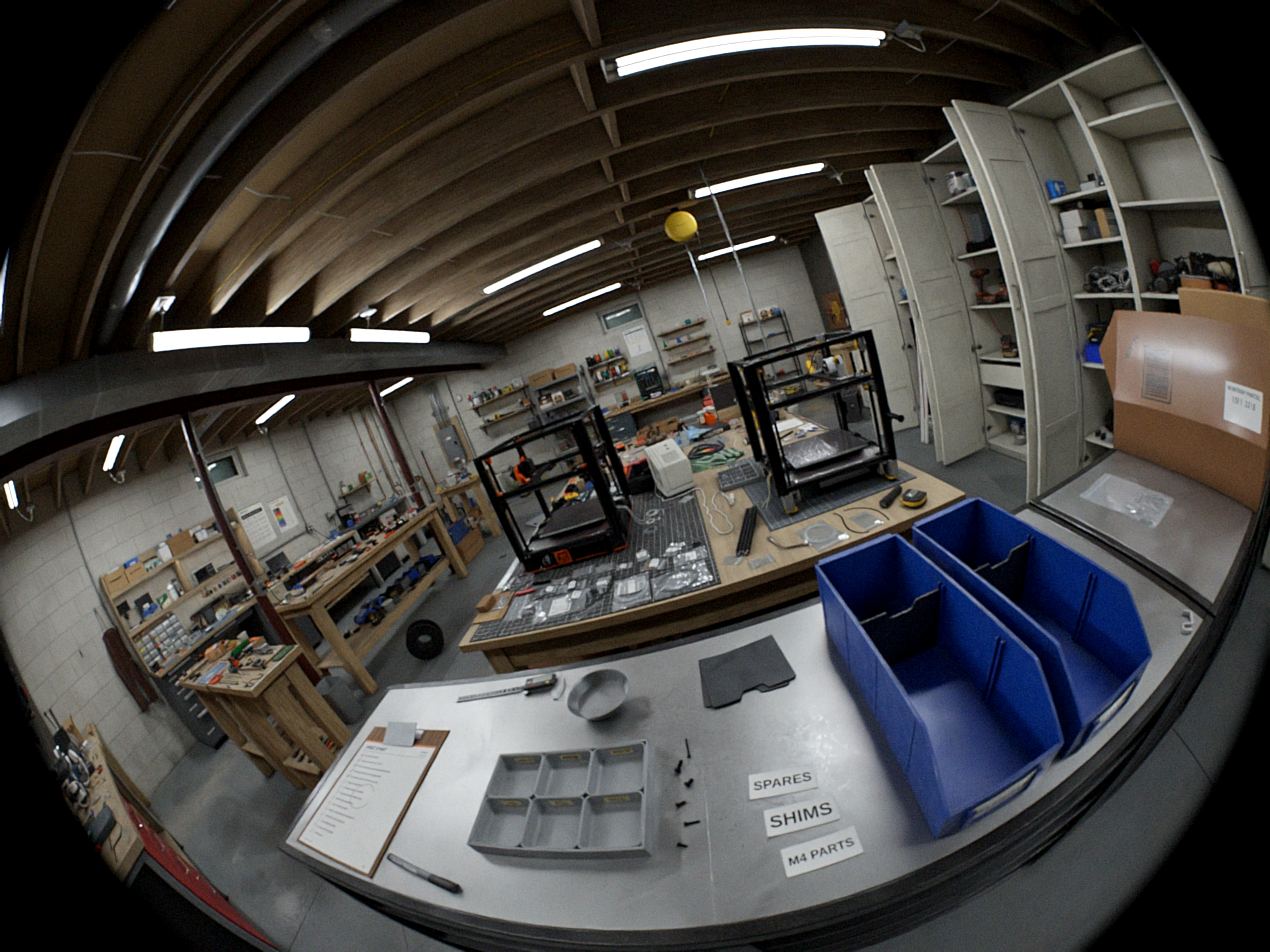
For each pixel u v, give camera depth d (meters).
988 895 0.335
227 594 2.784
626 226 3.231
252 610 2.643
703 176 2.272
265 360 1.820
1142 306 0.762
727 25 0.863
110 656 1.087
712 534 1.460
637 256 4.022
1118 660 0.197
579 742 0.504
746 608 1.204
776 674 0.506
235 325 1.612
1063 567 0.310
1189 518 0.226
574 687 0.598
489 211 2.159
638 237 3.433
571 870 0.302
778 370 6.433
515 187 1.765
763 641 0.582
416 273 2.281
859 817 0.266
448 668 2.390
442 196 1.780
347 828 0.361
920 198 2.008
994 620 0.292
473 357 5.221
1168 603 0.188
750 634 0.617
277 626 1.896
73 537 1.001
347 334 2.427
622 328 6.391
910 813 0.242
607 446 1.899
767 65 1.183
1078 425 1.420
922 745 0.241
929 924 0.365
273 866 0.744
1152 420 0.370
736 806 0.338
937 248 2.105
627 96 1.279
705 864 0.279
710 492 1.876
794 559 1.106
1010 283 1.350
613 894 0.265
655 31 0.875
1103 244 1.057
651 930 0.216
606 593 1.306
